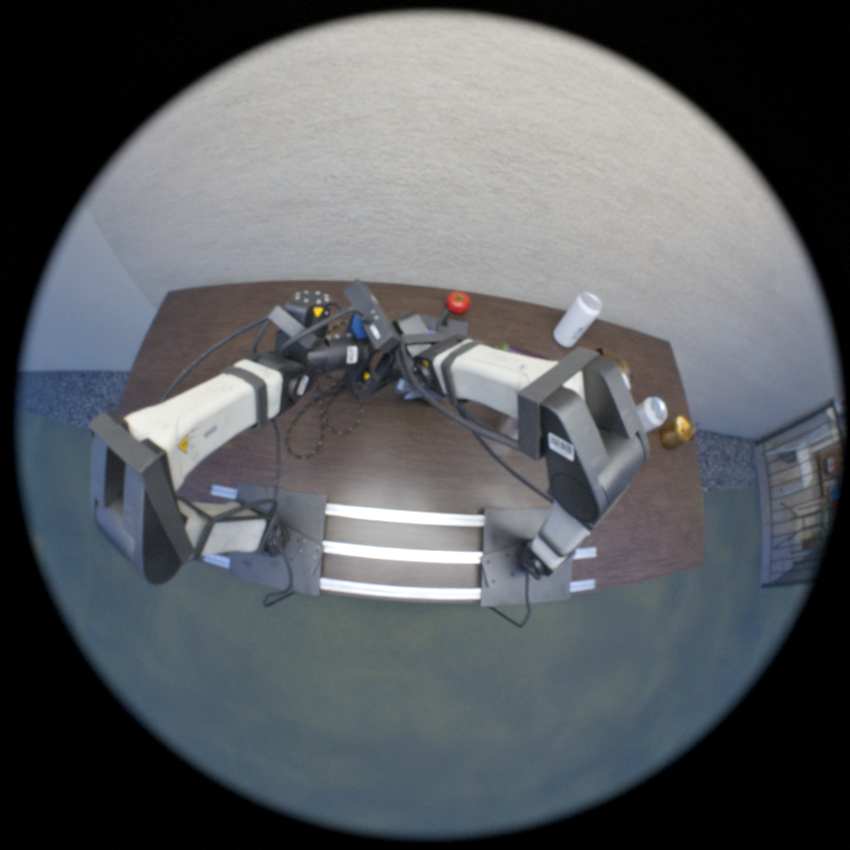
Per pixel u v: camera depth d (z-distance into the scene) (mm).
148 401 611
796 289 439
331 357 435
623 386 243
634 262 669
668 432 700
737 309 673
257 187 526
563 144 413
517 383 280
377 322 406
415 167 518
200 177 447
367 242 731
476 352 356
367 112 383
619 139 356
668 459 715
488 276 827
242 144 399
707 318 772
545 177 503
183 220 558
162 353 661
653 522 649
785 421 1350
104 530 150
